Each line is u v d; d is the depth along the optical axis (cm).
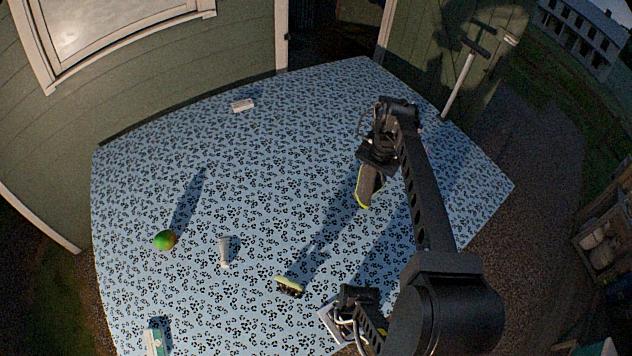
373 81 135.7
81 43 63.2
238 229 78.8
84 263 129.4
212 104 115.4
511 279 145.2
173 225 77.3
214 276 68.9
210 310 62.7
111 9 63.2
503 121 265.8
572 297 126.4
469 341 13.5
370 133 64.1
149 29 79.9
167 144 98.6
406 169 33.5
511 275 147.2
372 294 51.0
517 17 89.6
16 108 49.7
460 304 15.1
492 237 167.2
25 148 63.9
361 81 134.4
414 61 167.4
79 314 105.5
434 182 29.1
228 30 106.4
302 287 58.1
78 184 103.6
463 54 134.5
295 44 325.6
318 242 78.2
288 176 92.5
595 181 224.9
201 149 97.8
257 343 58.6
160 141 99.5
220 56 115.0
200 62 110.6
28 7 28.5
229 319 61.8
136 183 85.7
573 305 121.3
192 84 116.7
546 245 161.7
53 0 38.0
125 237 72.1
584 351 62.4
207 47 106.6
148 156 94.1
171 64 101.0
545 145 251.2
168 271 67.8
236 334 59.5
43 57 49.5
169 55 97.0
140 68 91.5
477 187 95.4
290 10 382.7
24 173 69.0
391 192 91.2
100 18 62.3
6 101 42.5
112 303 57.5
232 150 98.3
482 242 164.6
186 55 102.7
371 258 75.9
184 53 101.3
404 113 44.1
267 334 60.4
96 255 65.9
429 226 23.5
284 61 139.9
